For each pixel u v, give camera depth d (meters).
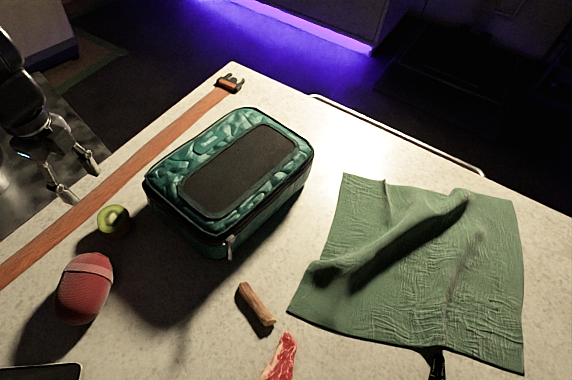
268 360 0.502
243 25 2.052
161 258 0.578
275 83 0.868
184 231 0.551
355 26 1.822
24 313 0.510
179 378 0.479
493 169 1.545
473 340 0.542
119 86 1.654
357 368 0.506
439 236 0.647
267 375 0.482
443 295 0.562
